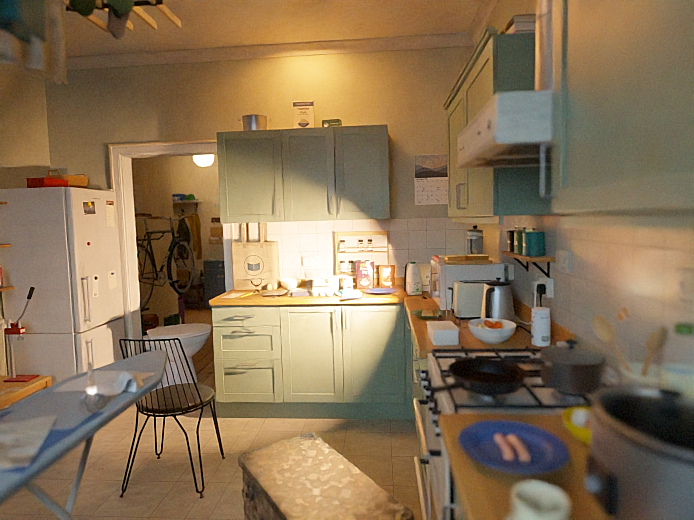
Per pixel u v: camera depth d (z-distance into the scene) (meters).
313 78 3.604
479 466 0.961
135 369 1.775
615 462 0.751
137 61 3.691
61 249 3.227
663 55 0.708
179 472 2.610
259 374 3.215
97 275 3.459
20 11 1.024
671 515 0.671
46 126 3.800
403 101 3.560
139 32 3.257
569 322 1.822
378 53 3.549
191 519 2.190
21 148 3.528
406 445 2.845
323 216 3.352
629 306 1.376
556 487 0.880
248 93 3.654
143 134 3.748
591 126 0.953
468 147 1.540
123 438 3.049
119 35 1.664
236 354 3.210
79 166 3.812
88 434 1.261
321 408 3.260
